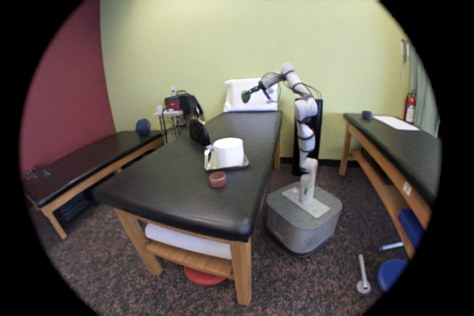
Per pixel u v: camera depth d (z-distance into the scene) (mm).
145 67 2523
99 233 1354
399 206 913
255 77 2116
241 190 640
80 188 1443
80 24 2055
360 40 1534
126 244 1264
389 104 1679
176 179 747
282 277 961
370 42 1496
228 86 2241
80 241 1226
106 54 2657
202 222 513
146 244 928
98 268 1000
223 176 714
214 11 1913
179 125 2446
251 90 1081
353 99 1831
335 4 1456
